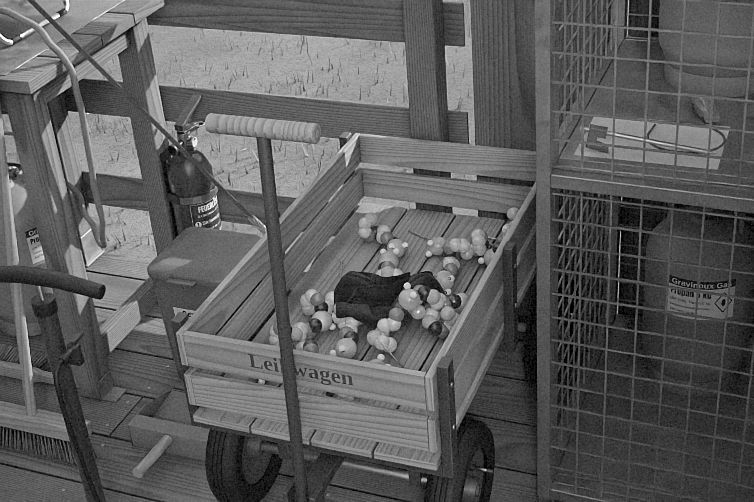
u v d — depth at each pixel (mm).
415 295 2265
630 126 2064
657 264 2395
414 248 2624
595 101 2166
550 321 2089
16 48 2458
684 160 1939
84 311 2641
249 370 2053
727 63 2091
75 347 2039
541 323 2096
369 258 2601
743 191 1858
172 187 2853
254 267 2303
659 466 2332
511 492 2384
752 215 2563
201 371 2154
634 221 2679
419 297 2287
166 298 2656
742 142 1789
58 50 2365
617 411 2488
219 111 2940
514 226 2308
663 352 2038
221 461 2255
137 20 2617
